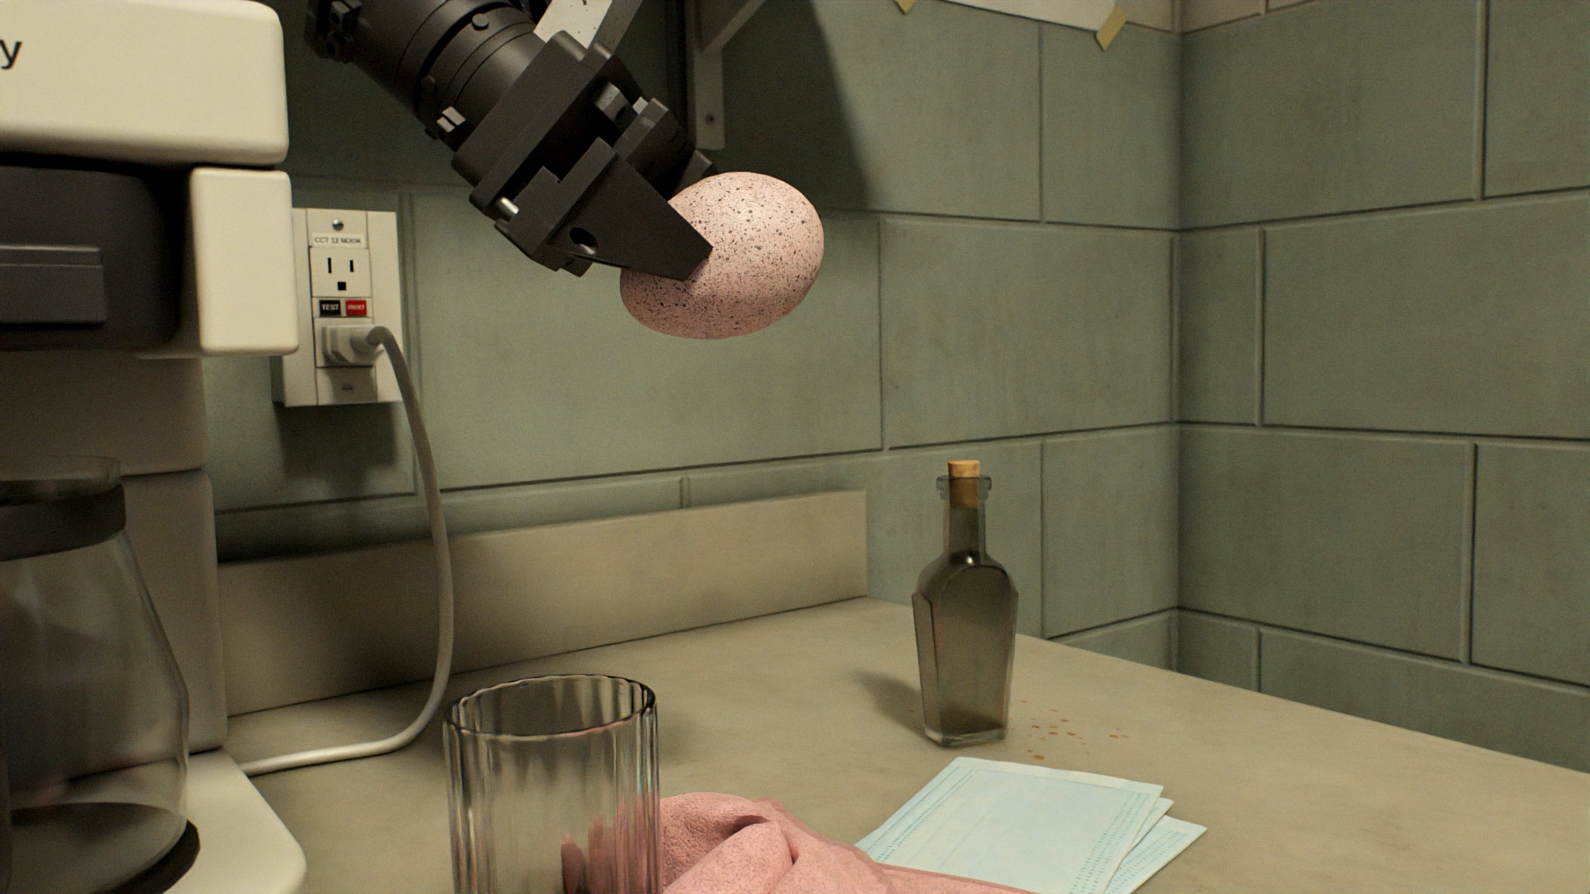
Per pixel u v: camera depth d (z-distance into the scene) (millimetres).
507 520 811
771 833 371
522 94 403
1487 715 1026
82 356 471
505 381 804
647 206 392
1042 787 521
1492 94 988
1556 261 959
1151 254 1216
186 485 496
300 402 685
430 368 773
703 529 879
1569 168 946
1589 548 954
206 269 352
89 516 367
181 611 497
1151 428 1233
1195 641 1262
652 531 853
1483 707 1029
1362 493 1103
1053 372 1137
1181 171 1236
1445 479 1041
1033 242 1110
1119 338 1193
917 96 1013
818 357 965
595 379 845
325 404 693
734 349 915
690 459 897
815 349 962
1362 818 510
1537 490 982
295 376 682
